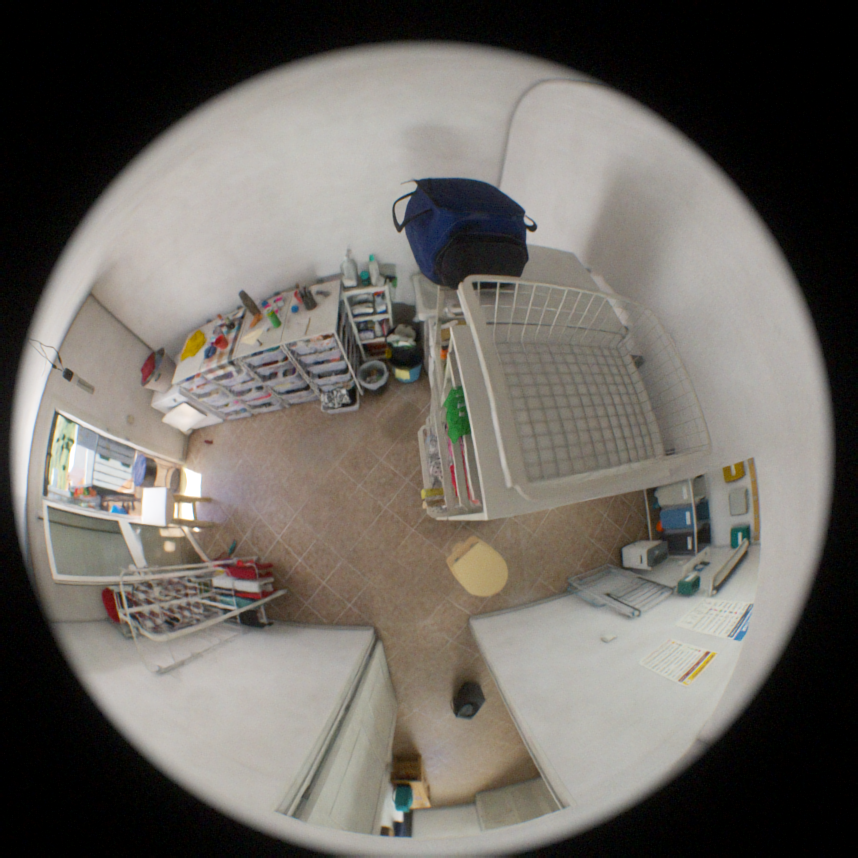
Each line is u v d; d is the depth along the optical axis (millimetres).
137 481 1693
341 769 457
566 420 495
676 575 1316
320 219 1209
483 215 371
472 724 1641
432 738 1584
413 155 821
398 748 1524
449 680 1831
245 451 2426
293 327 1586
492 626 1737
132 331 1272
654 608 1063
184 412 1949
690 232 197
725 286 184
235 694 686
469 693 1603
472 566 1738
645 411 505
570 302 594
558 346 546
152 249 694
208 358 1539
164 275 1005
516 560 2151
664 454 475
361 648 1552
